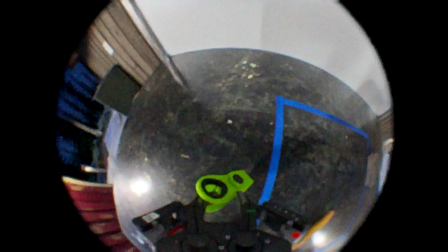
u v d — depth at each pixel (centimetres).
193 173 20.6
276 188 16.6
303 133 19.2
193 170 20.8
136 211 17.3
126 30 20.1
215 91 27.2
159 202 18.6
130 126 30.3
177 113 26.9
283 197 15.4
